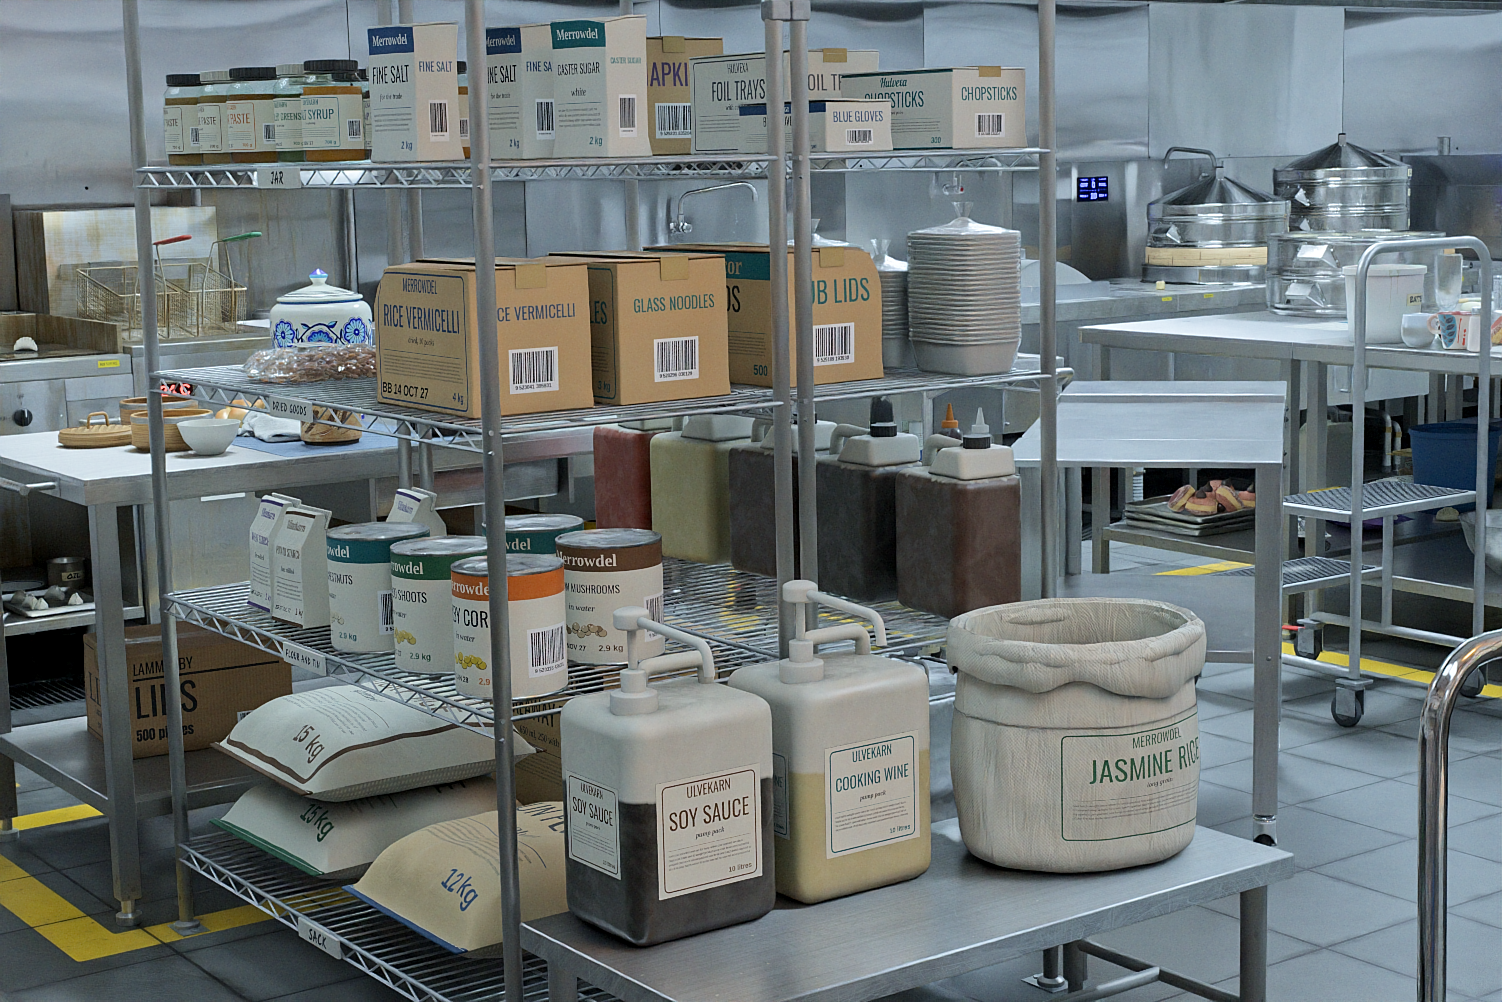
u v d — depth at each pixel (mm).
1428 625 6369
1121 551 7623
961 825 3288
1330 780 4861
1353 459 5190
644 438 4263
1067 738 3157
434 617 3297
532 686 3149
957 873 3230
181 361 5975
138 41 3858
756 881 3024
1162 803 3208
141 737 4380
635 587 3337
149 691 4376
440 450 4338
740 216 7976
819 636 3188
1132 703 3161
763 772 3012
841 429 3836
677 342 3272
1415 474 6897
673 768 2927
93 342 6065
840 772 3087
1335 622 5854
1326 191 8874
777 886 3130
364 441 4382
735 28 8020
